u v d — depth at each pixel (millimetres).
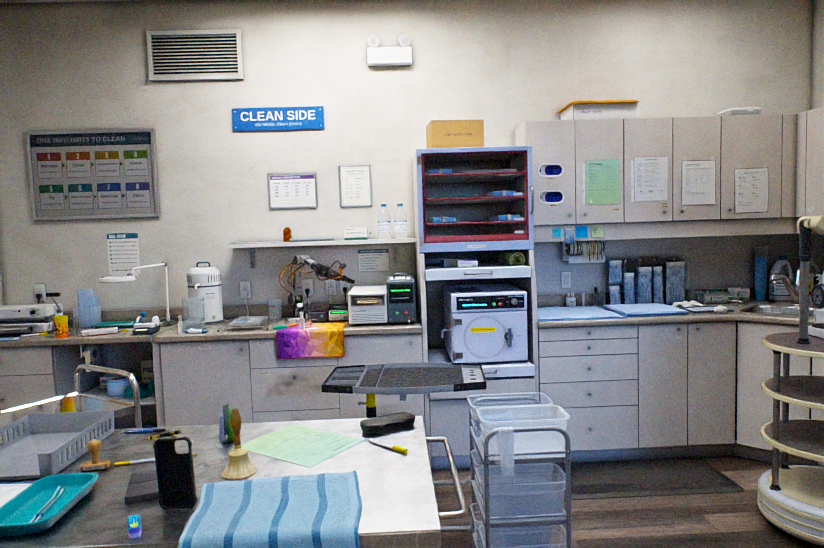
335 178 4027
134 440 1678
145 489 1307
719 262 4168
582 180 3752
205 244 4028
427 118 4020
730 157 3776
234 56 3919
